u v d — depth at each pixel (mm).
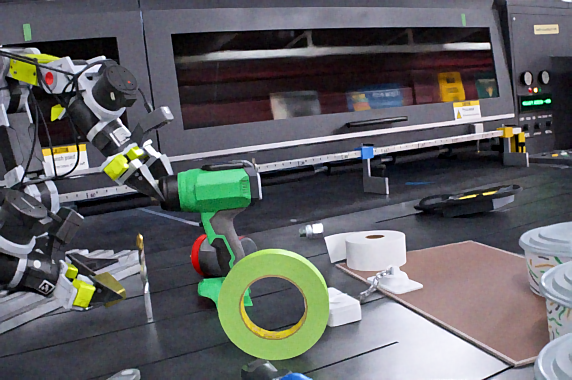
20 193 832
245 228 1694
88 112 1016
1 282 834
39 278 844
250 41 2804
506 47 2492
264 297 1079
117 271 1269
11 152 1127
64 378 796
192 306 1063
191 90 2695
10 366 844
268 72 2872
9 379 799
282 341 807
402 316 925
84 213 1715
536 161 2455
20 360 866
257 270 797
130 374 791
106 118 1021
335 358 799
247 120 2835
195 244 1224
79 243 1673
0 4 1595
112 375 799
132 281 1251
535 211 1550
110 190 1663
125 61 1747
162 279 1249
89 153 1692
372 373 744
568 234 968
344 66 3074
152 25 1787
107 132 1018
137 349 885
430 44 3095
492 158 3015
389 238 1181
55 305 1099
